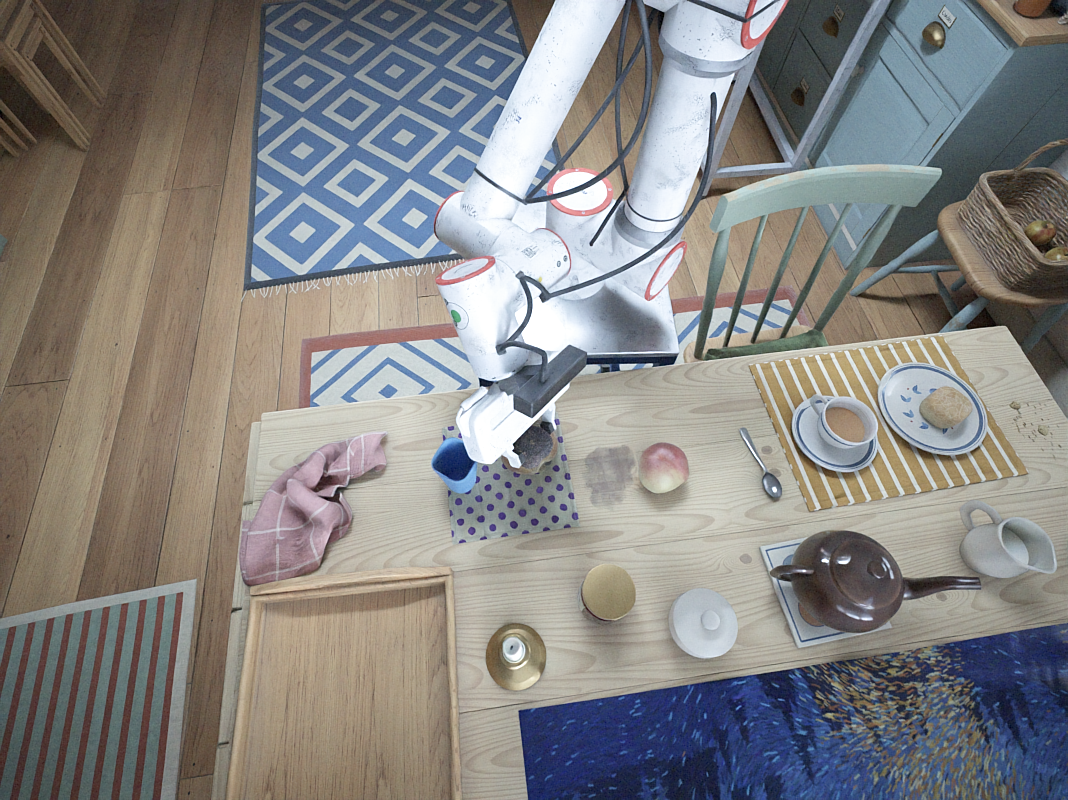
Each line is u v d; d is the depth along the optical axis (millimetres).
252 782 726
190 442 1782
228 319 2009
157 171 2371
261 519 855
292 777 728
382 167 2375
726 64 632
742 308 2026
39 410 1835
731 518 899
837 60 2019
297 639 806
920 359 1038
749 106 2578
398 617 820
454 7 2956
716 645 744
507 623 824
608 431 971
